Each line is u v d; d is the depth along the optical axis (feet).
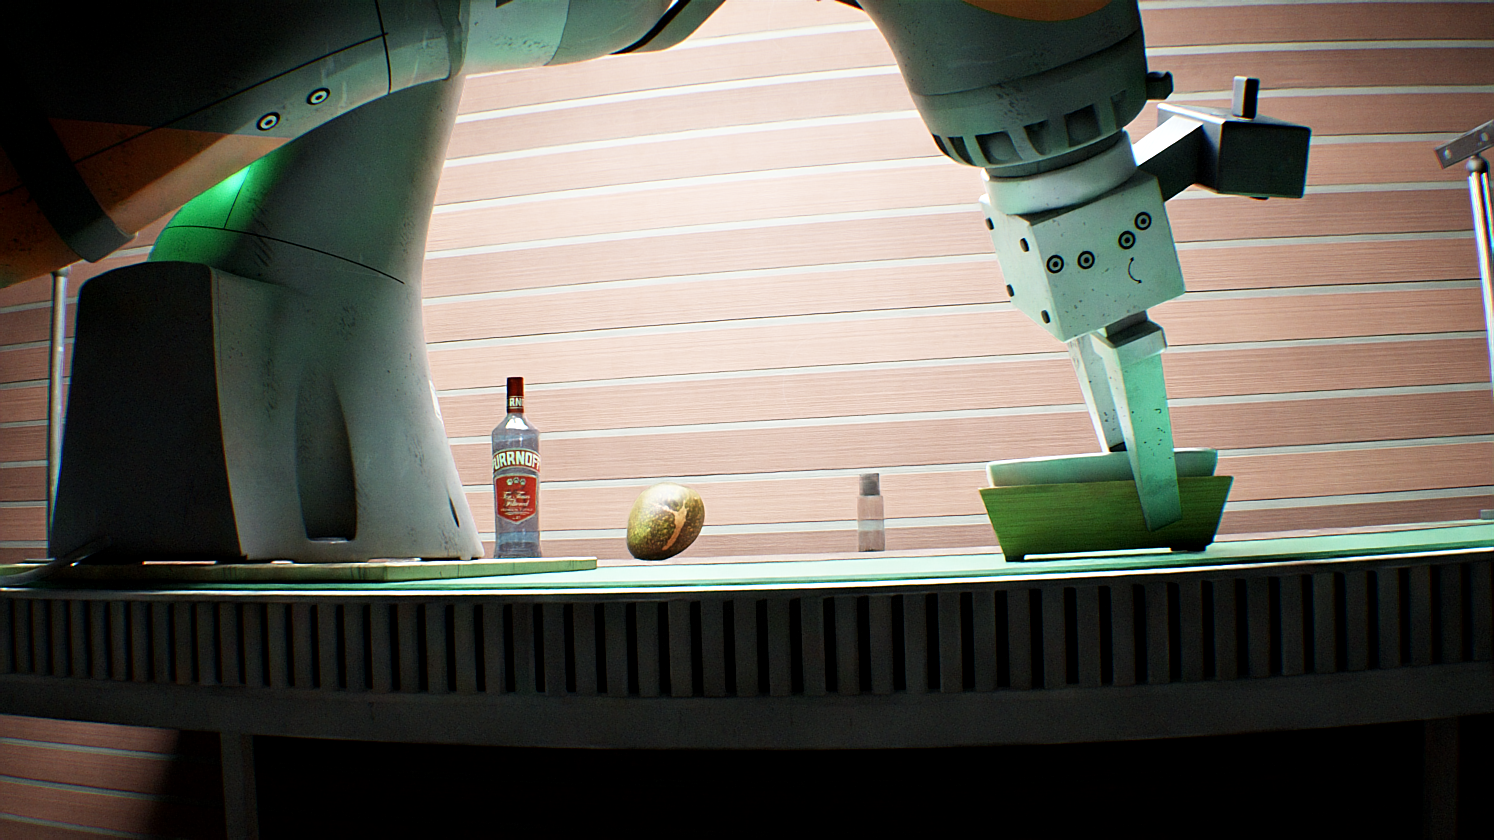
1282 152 1.690
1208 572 1.429
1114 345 1.726
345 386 2.168
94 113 1.133
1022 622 1.473
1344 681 1.384
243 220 2.156
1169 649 1.443
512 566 2.269
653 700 1.552
